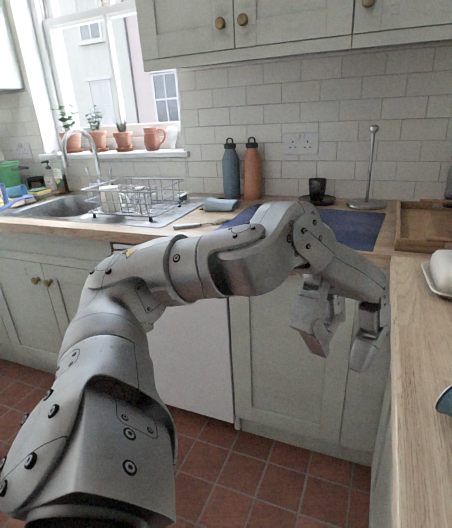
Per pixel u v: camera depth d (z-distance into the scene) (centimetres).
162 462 18.8
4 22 173.0
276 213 30.3
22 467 16.7
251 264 27.7
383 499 82.9
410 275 78.9
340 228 110.9
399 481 36.0
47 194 183.7
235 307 120.0
